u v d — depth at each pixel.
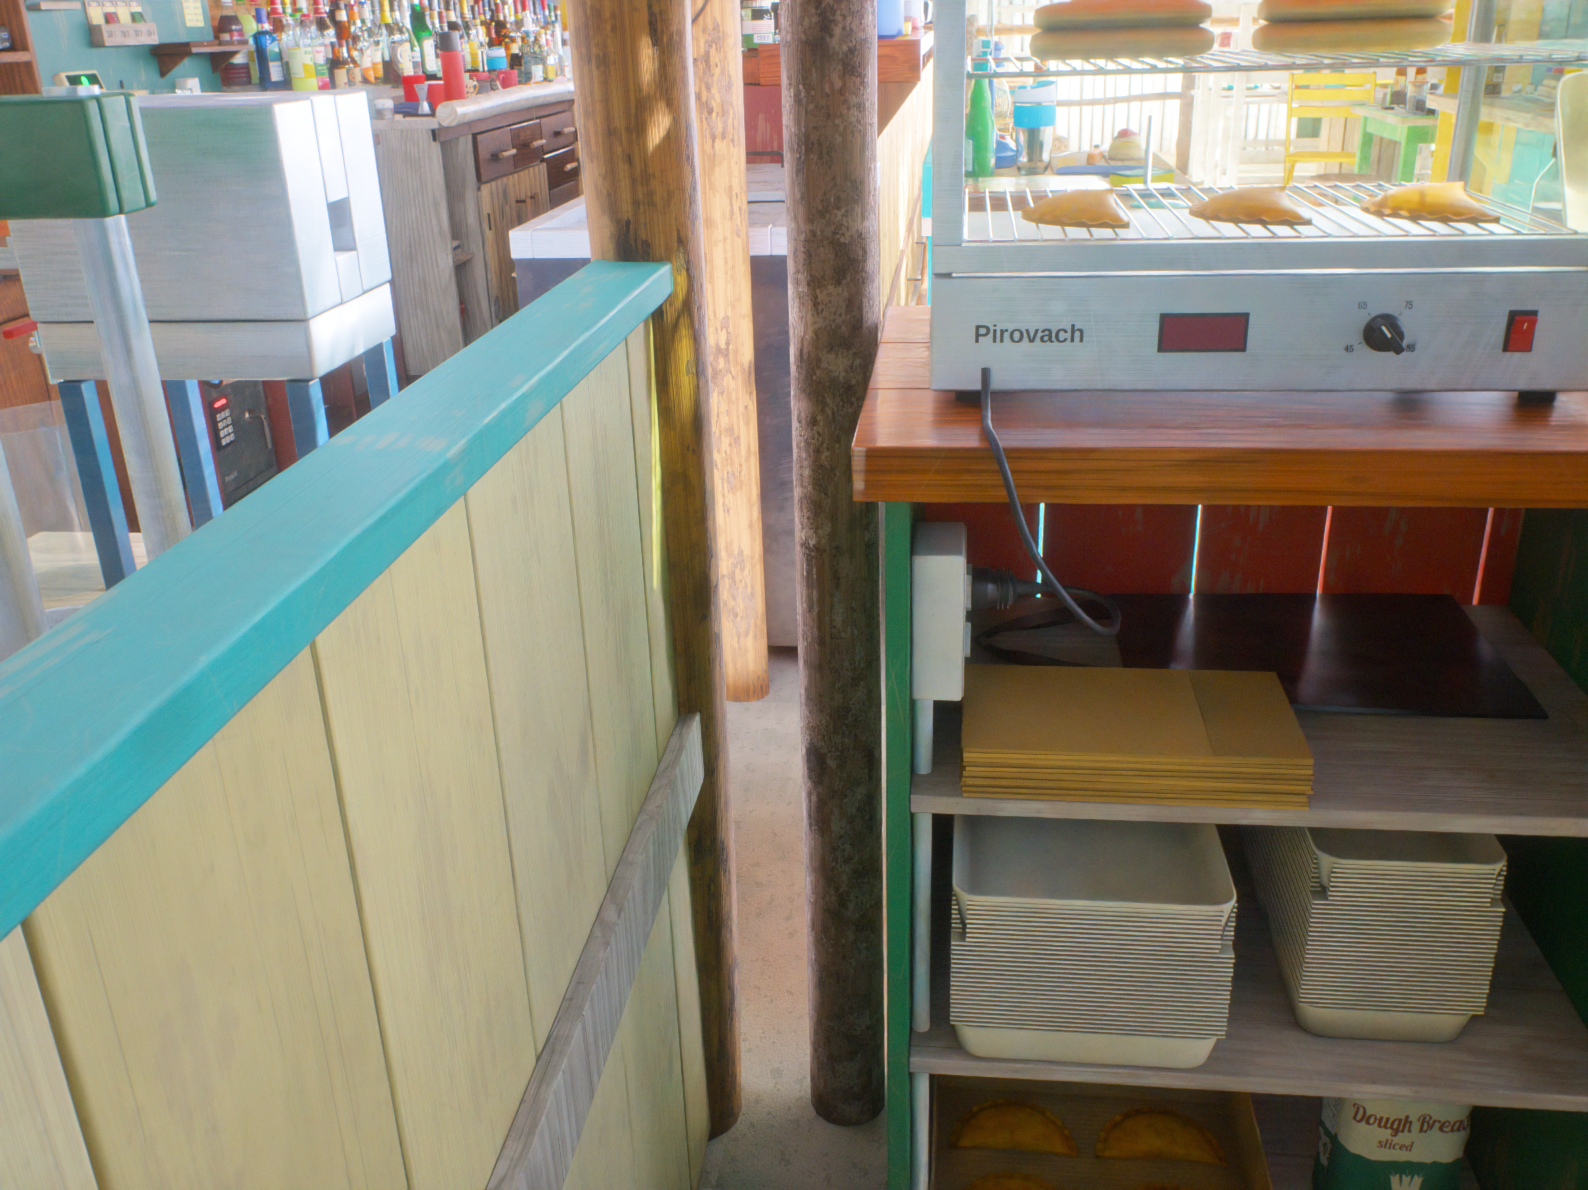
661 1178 1.363
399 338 4.866
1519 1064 1.166
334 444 0.726
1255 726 1.089
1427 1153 1.325
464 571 0.791
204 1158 0.526
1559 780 1.086
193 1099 0.517
